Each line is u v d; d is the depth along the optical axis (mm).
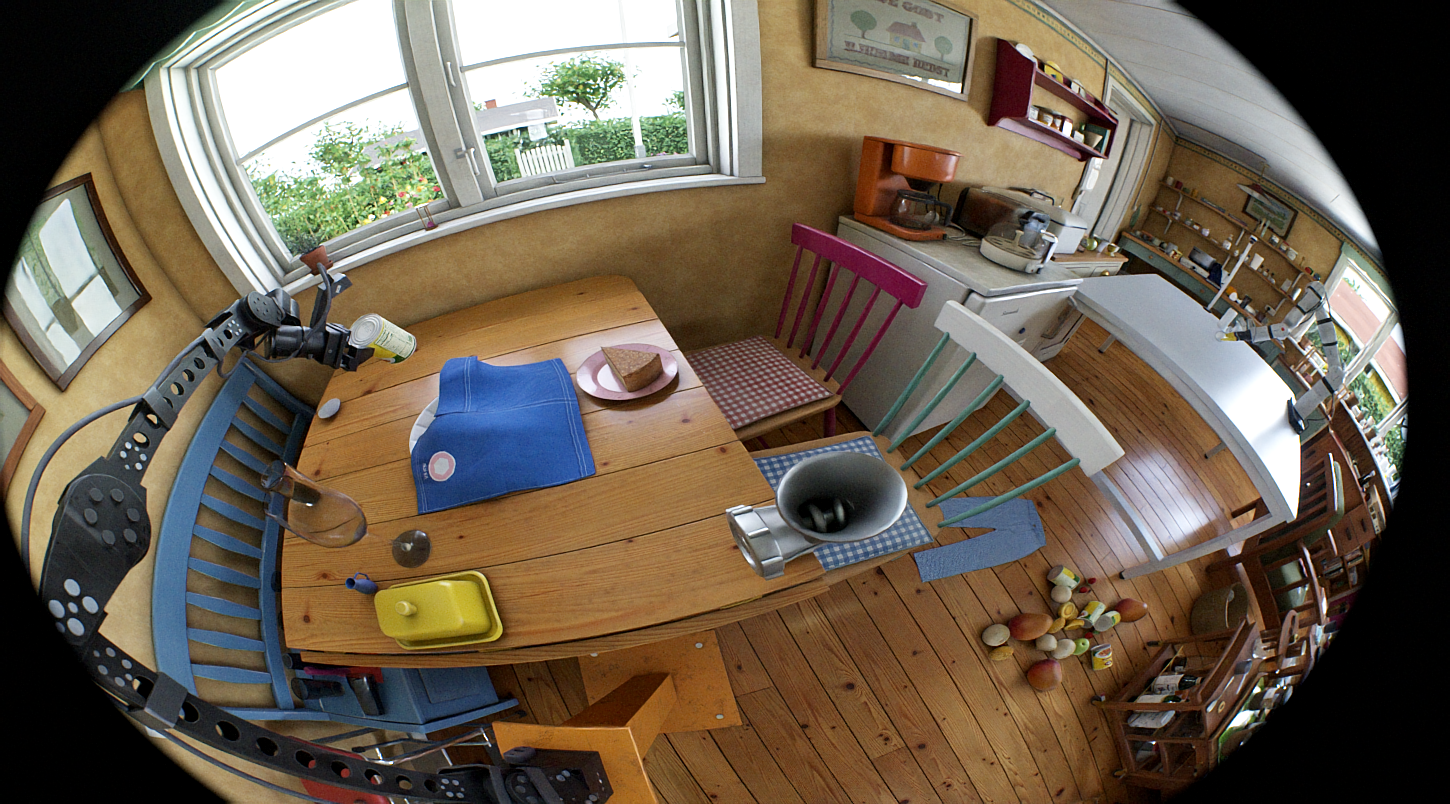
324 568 355
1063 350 1693
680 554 403
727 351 1037
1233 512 671
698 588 371
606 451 516
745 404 903
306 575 339
